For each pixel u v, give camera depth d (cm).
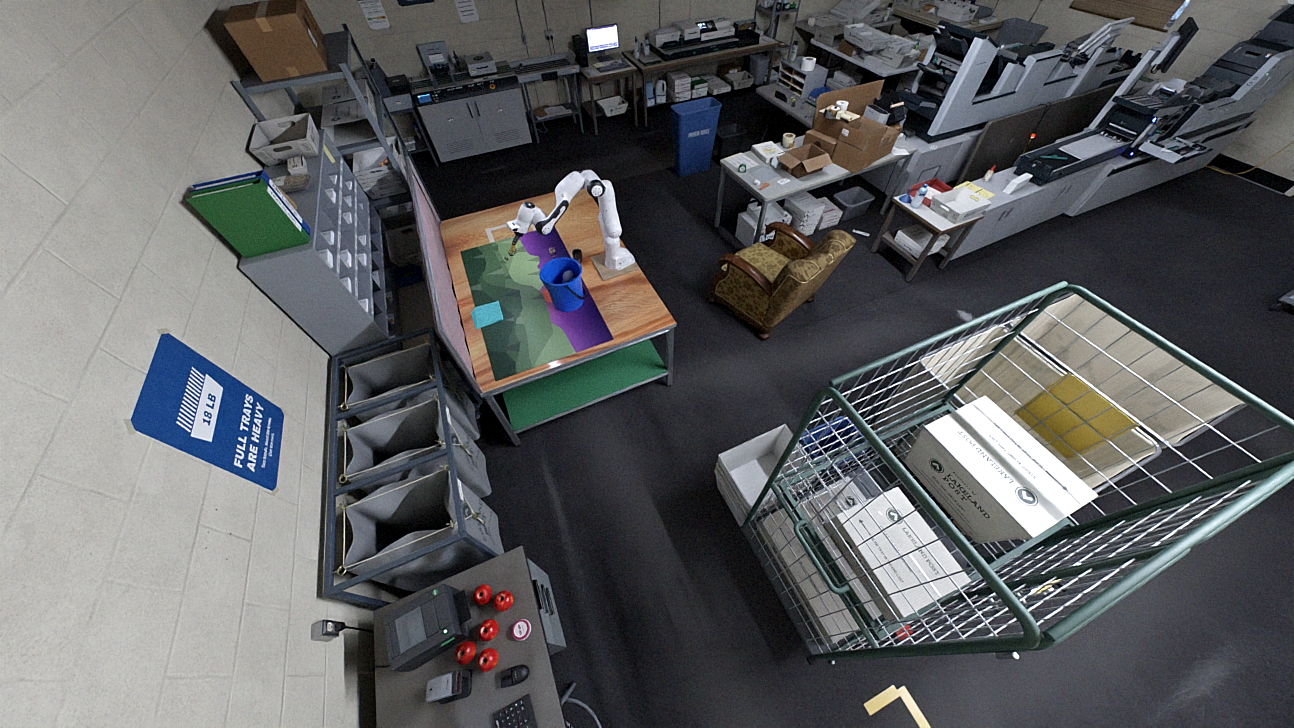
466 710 156.0
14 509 87.1
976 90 399.8
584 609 239.0
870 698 211.7
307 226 196.7
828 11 663.2
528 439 305.3
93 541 98.3
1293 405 304.8
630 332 265.9
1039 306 154.0
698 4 582.1
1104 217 445.5
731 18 612.8
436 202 499.1
